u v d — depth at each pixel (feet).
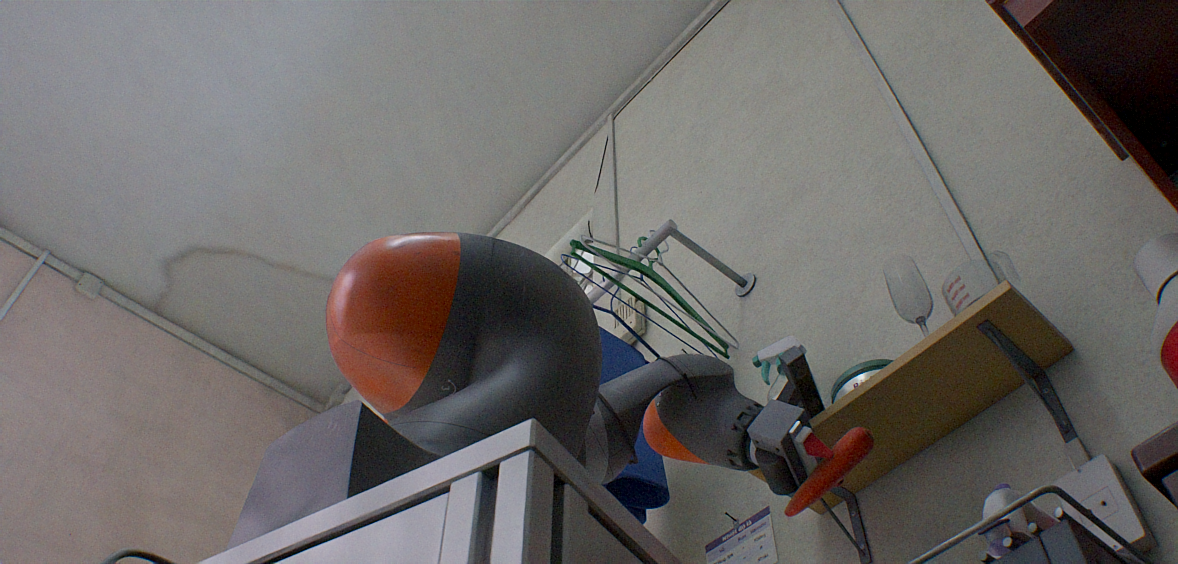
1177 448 1.917
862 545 4.259
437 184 11.166
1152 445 1.972
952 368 3.927
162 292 12.306
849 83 6.595
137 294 12.334
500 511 1.049
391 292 2.367
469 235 2.566
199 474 11.471
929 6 6.246
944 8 6.079
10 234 11.546
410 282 2.376
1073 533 1.991
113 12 9.682
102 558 9.881
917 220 5.205
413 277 2.383
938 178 5.172
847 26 6.966
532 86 10.315
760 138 7.258
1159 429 3.339
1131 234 3.912
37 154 10.865
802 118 6.886
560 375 2.293
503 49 10.025
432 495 1.163
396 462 1.802
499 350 2.345
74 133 10.677
